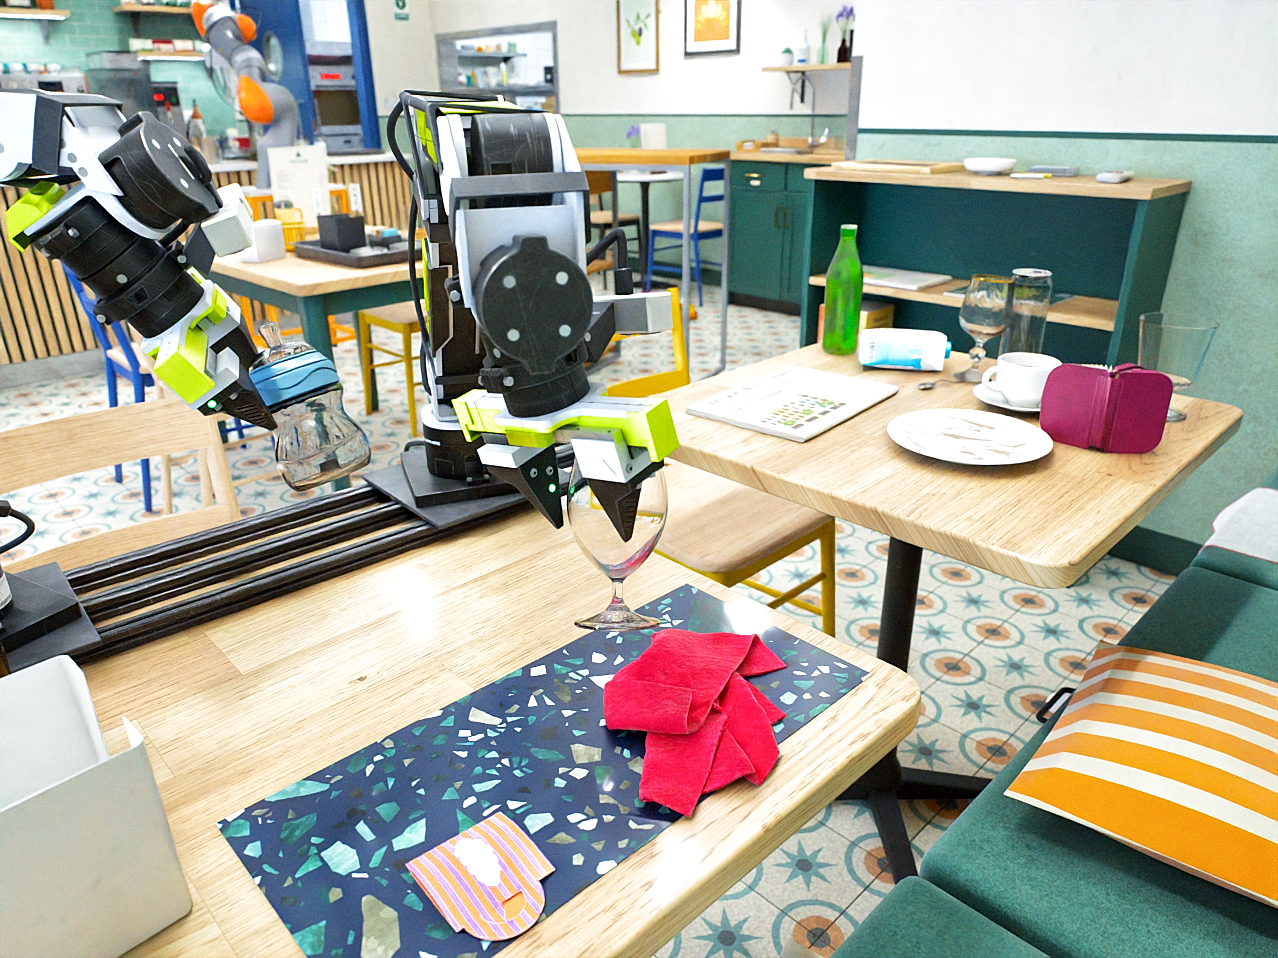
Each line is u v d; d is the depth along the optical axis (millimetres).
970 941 805
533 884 528
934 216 2547
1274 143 1945
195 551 919
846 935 1359
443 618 810
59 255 581
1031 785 905
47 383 4160
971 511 1004
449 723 671
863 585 2338
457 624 800
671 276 6374
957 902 847
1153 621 1291
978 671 1981
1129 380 1122
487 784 610
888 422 1283
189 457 2702
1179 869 875
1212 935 805
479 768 625
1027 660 2017
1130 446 1156
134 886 483
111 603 812
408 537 925
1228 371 2137
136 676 732
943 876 886
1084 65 2169
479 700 696
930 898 849
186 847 561
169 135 594
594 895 524
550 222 498
